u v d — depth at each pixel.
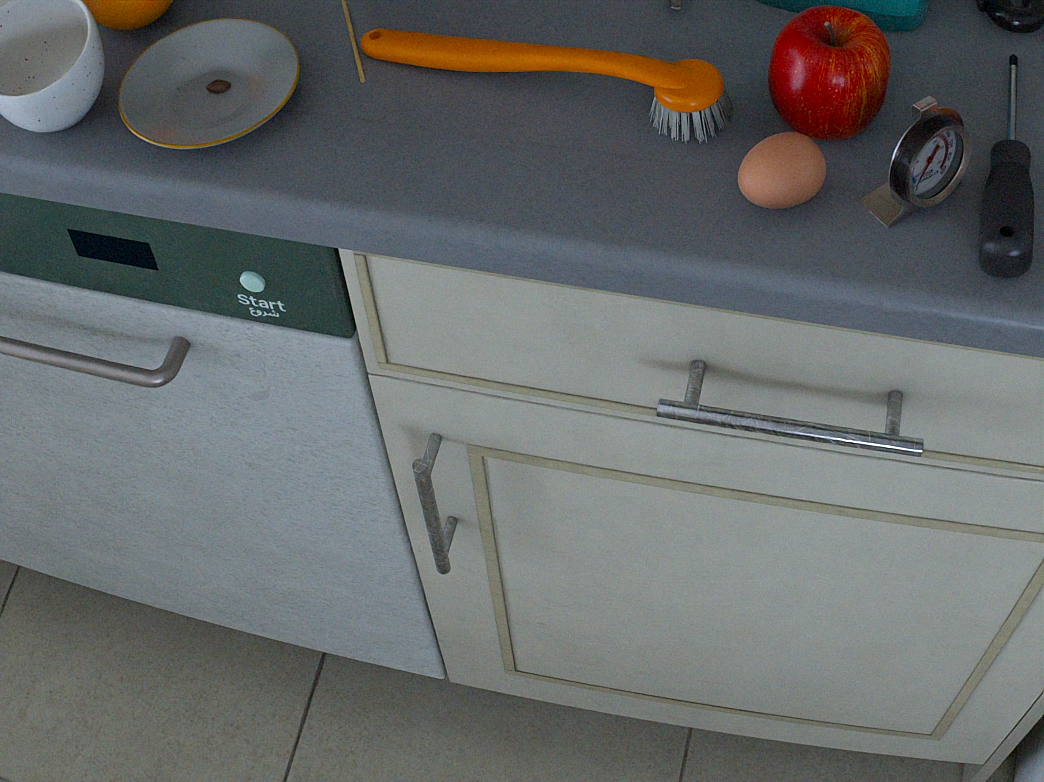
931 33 0.881
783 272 0.744
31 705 1.449
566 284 0.777
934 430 0.851
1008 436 0.841
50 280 0.933
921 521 0.937
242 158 0.801
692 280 0.752
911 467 0.889
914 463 0.888
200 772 1.410
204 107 0.824
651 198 0.779
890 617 1.069
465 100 0.833
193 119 0.816
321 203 0.777
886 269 0.745
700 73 0.796
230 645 1.523
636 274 0.757
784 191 0.743
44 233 0.887
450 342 0.882
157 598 1.403
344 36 0.875
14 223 0.886
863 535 0.971
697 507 0.984
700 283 0.752
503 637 1.248
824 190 0.784
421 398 0.943
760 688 1.235
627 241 0.758
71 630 1.522
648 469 0.955
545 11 0.891
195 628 1.535
